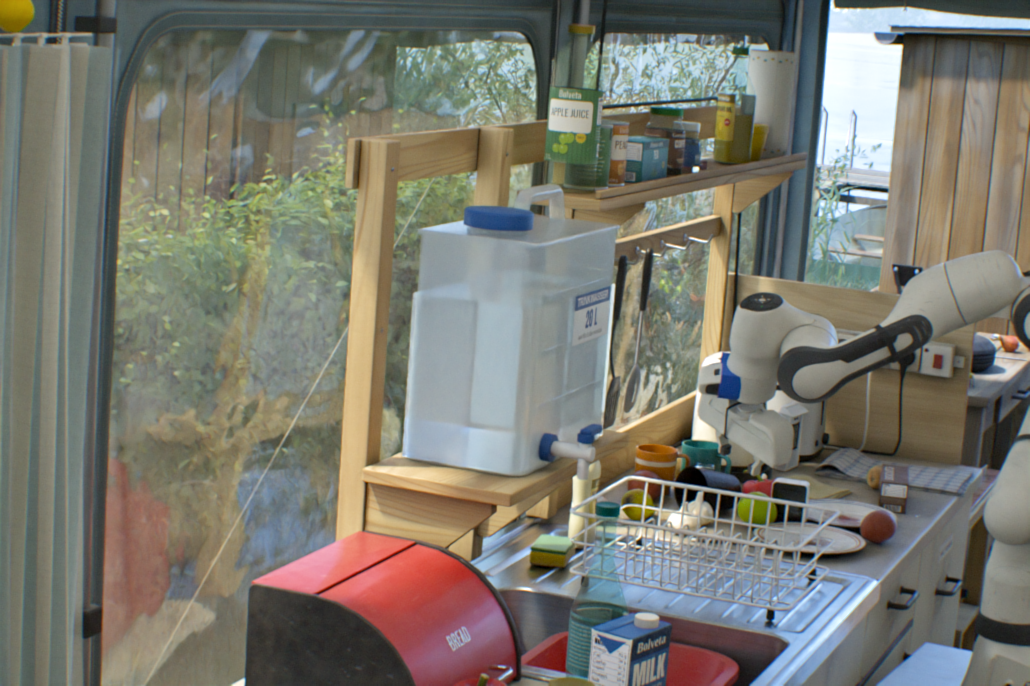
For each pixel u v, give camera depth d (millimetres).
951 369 4409
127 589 6859
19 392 2239
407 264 8336
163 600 7428
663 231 4171
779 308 3420
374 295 2936
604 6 3751
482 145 3294
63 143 2233
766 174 4201
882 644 3704
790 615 3289
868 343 3342
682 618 3225
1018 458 3375
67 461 2313
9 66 2136
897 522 3920
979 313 3354
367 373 2957
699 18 4490
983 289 3332
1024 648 3418
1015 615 3417
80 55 2271
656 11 4217
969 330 4409
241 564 7917
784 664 3025
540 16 3639
